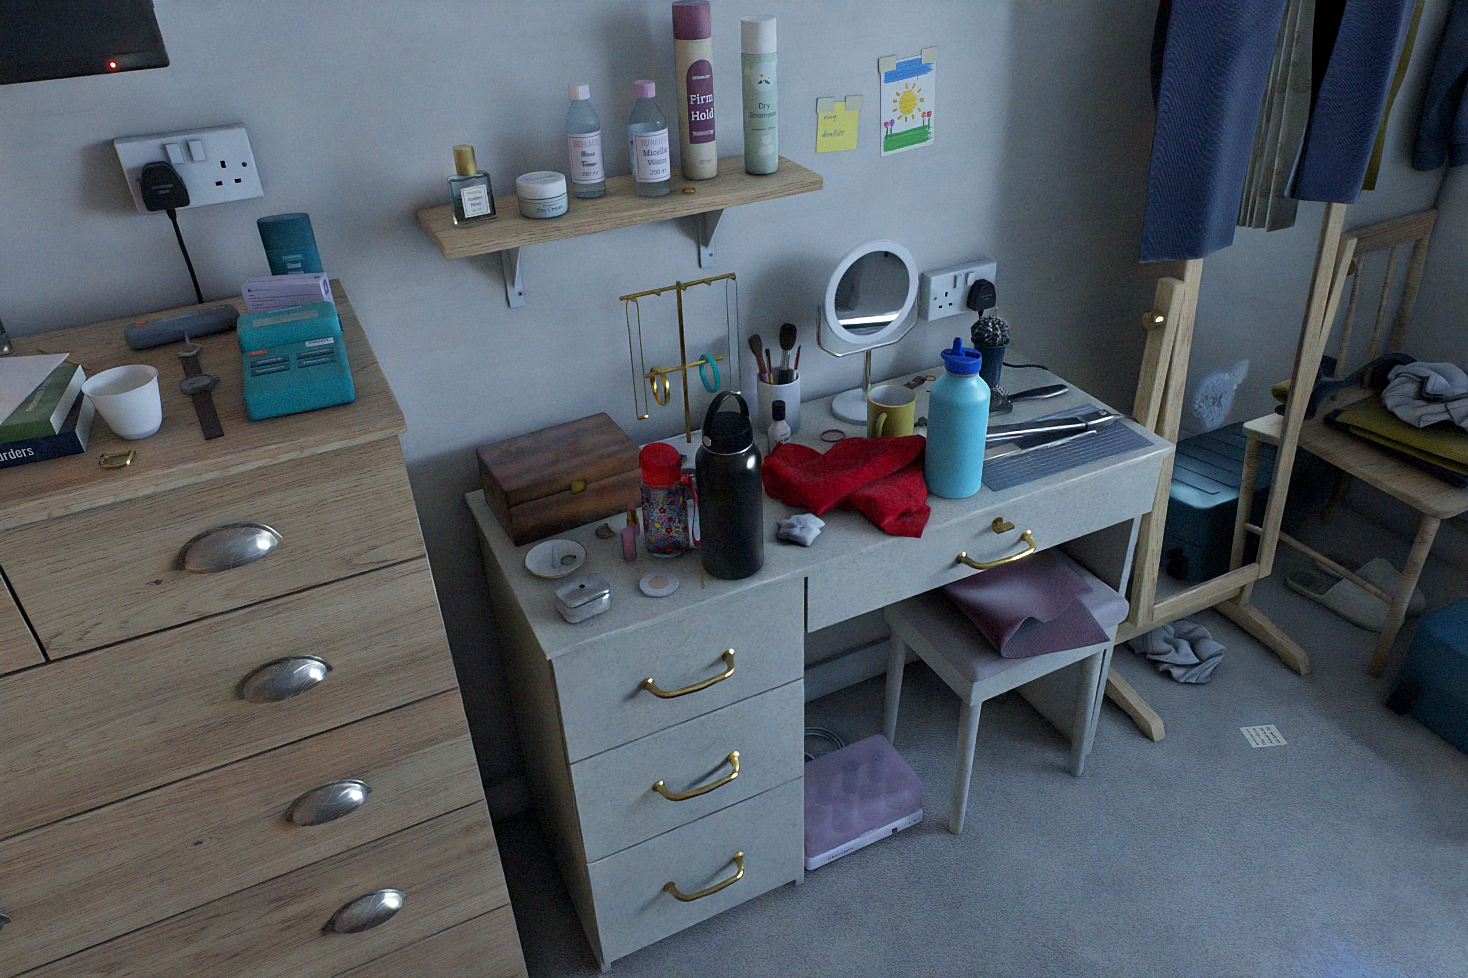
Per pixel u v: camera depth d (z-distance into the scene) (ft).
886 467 5.326
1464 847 6.492
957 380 5.110
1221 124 5.684
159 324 4.182
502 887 5.112
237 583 3.742
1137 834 6.644
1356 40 5.825
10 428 3.399
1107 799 6.880
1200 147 5.737
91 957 4.245
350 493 3.765
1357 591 8.216
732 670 4.965
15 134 4.057
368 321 4.995
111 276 4.432
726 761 5.449
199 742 3.986
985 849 6.585
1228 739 7.278
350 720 4.242
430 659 4.270
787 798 5.832
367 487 3.783
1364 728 7.324
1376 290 8.431
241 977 4.650
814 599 5.150
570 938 6.165
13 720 3.625
